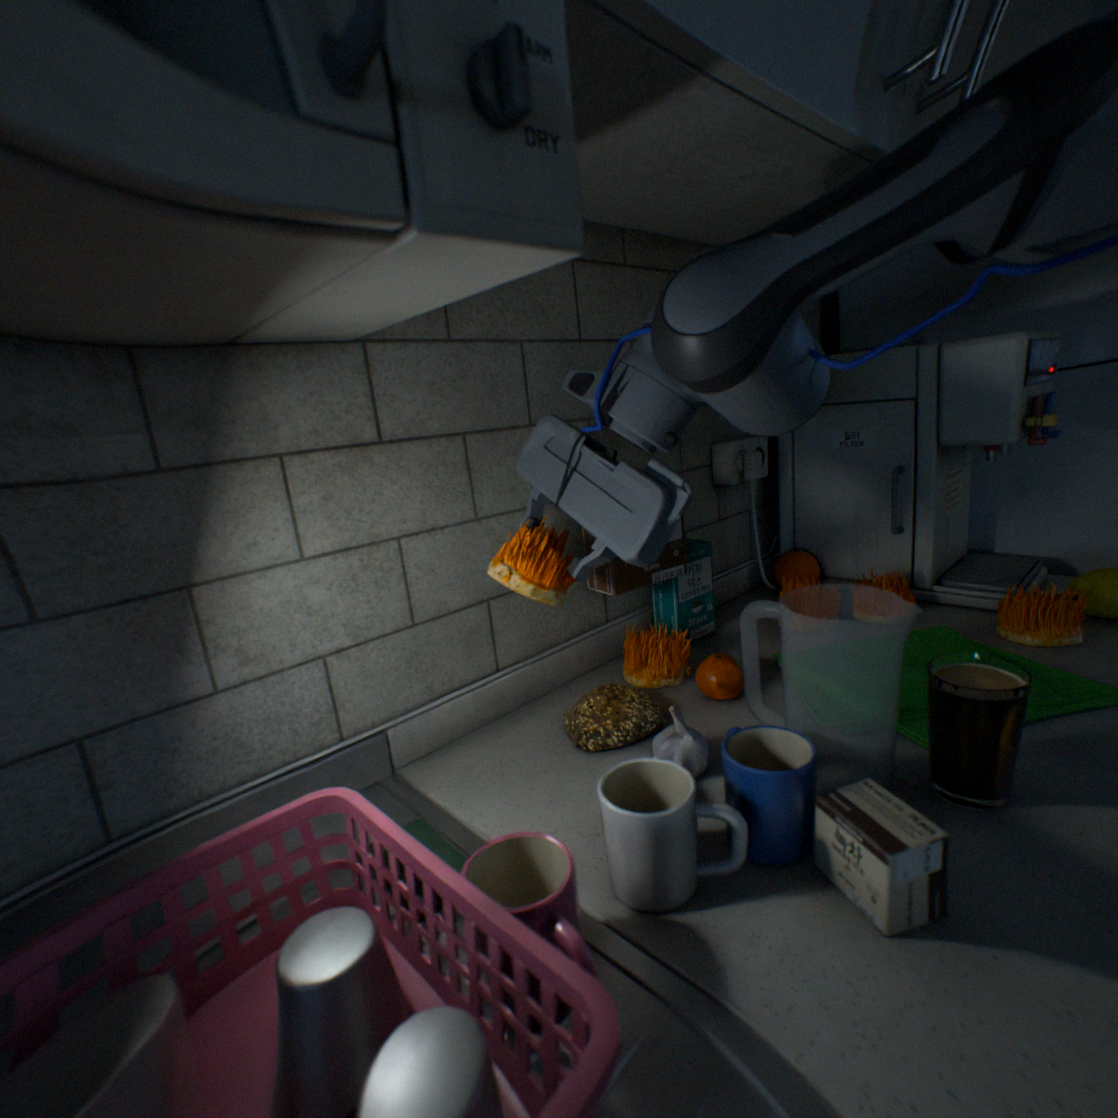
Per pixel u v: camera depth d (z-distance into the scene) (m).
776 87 0.481
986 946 0.386
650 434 0.544
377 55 0.237
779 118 0.526
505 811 0.568
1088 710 0.626
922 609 0.947
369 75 0.258
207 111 0.222
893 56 0.606
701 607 0.913
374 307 0.440
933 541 0.945
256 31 0.340
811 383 0.477
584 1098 0.235
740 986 0.368
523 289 0.716
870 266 0.386
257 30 0.339
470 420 0.684
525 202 0.320
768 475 1.150
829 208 0.386
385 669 0.644
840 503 1.036
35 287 0.318
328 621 0.596
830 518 1.055
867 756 0.589
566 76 0.330
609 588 0.773
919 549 0.959
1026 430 0.868
